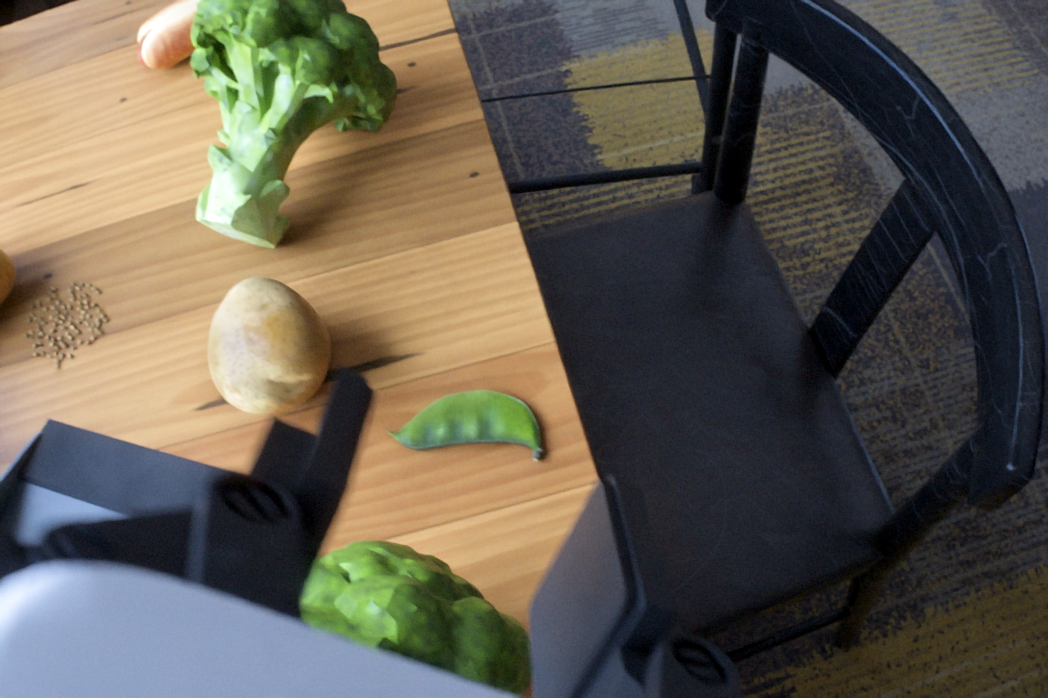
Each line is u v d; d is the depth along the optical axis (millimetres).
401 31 728
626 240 951
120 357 614
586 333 906
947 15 1687
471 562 533
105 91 731
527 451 561
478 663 402
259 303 555
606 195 1547
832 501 812
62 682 67
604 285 929
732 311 905
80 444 584
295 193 663
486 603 429
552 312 919
